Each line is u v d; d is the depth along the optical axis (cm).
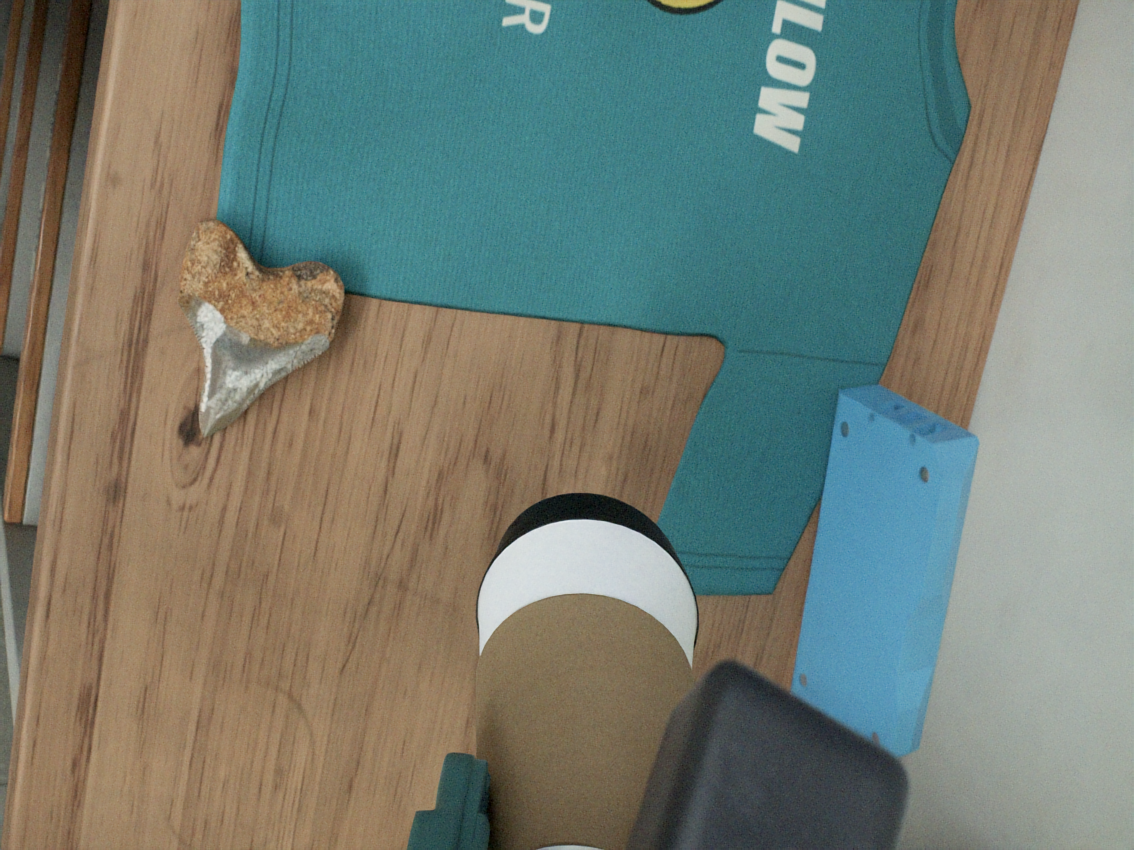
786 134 51.5
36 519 68.2
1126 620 53.7
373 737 49.7
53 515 40.9
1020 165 59.4
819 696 58.4
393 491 47.1
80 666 42.8
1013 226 60.2
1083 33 58.6
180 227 40.5
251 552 44.9
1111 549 54.7
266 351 41.6
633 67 47.0
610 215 48.3
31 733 42.5
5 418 81.1
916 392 59.9
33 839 43.6
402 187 43.7
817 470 57.6
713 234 51.0
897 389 59.2
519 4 44.0
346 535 46.6
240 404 42.3
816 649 58.4
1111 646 54.2
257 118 40.1
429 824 24.9
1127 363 54.9
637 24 46.5
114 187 39.1
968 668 61.4
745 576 57.0
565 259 47.9
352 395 45.2
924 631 54.4
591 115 46.7
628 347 50.7
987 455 61.7
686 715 12.3
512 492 49.8
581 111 46.5
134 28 38.1
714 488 54.7
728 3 48.3
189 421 42.4
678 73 48.1
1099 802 53.9
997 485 60.9
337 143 41.9
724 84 49.3
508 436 49.0
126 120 38.8
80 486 41.1
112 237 39.5
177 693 44.9
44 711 42.6
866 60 52.5
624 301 49.7
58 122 63.4
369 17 41.3
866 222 55.0
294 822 48.9
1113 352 55.6
